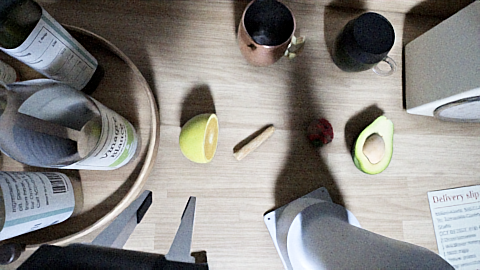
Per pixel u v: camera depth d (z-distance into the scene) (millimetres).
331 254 277
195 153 372
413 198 479
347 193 463
